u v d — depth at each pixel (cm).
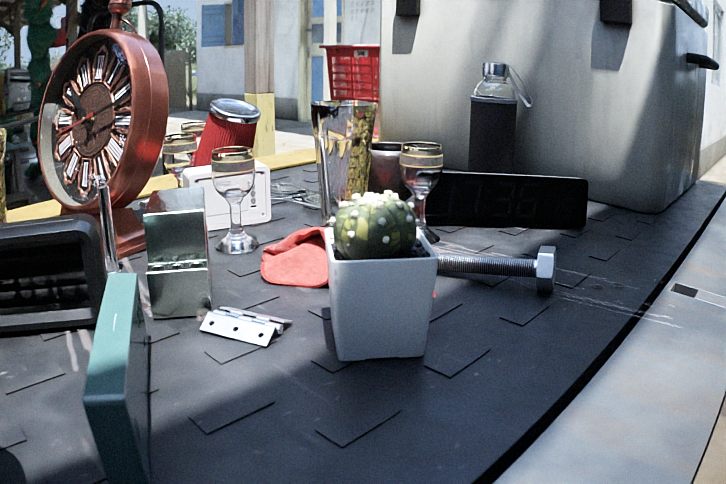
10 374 32.9
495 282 50.7
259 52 205.7
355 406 32.9
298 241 54.2
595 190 79.6
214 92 899.9
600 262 56.0
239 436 29.6
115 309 30.6
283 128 690.2
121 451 23.2
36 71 301.8
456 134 95.6
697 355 36.7
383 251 35.5
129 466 23.6
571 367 36.6
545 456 27.8
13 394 30.7
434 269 35.8
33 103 341.8
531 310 45.1
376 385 35.1
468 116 92.9
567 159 81.8
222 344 39.3
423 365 37.4
